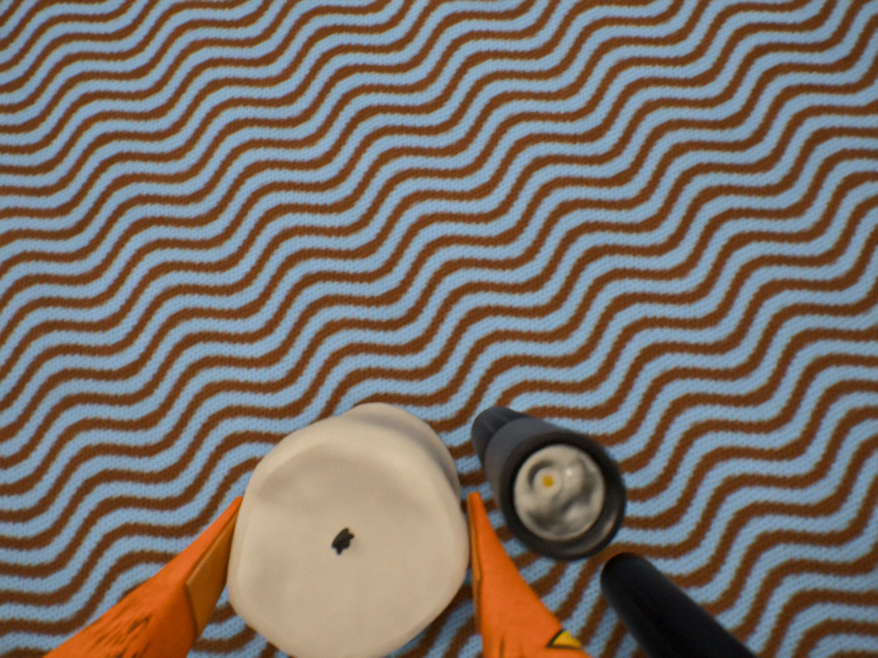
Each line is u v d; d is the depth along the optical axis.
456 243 0.222
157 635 0.106
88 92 0.242
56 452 0.214
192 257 0.226
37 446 0.214
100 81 0.243
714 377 0.208
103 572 0.205
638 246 0.218
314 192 0.228
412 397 0.211
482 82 0.234
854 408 0.203
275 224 0.227
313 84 0.238
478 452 0.150
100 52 0.245
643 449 0.204
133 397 0.216
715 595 0.194
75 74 0.244
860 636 0.189
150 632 0.105
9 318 0.224
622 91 0.230
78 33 0.248
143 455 0.212
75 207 0.232
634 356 0.210
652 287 0.215
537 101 0.231
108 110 0.240
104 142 0.237
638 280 0.216
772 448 0.202
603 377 0.209
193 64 0.242
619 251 0.218
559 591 0.196
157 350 0.219
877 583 0.192
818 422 0.203
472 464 0.206
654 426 0.205
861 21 0.231
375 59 0.238
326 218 0.226
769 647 0.190
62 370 0.219
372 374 0.214
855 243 0.214
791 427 0.203
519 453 0.090
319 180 0.229
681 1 0.237
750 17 0.234
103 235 0.229
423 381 0.212
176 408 0.215
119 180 0.233
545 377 0.210
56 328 0.223
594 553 0.087
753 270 0.214
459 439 0.208
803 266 0.214
